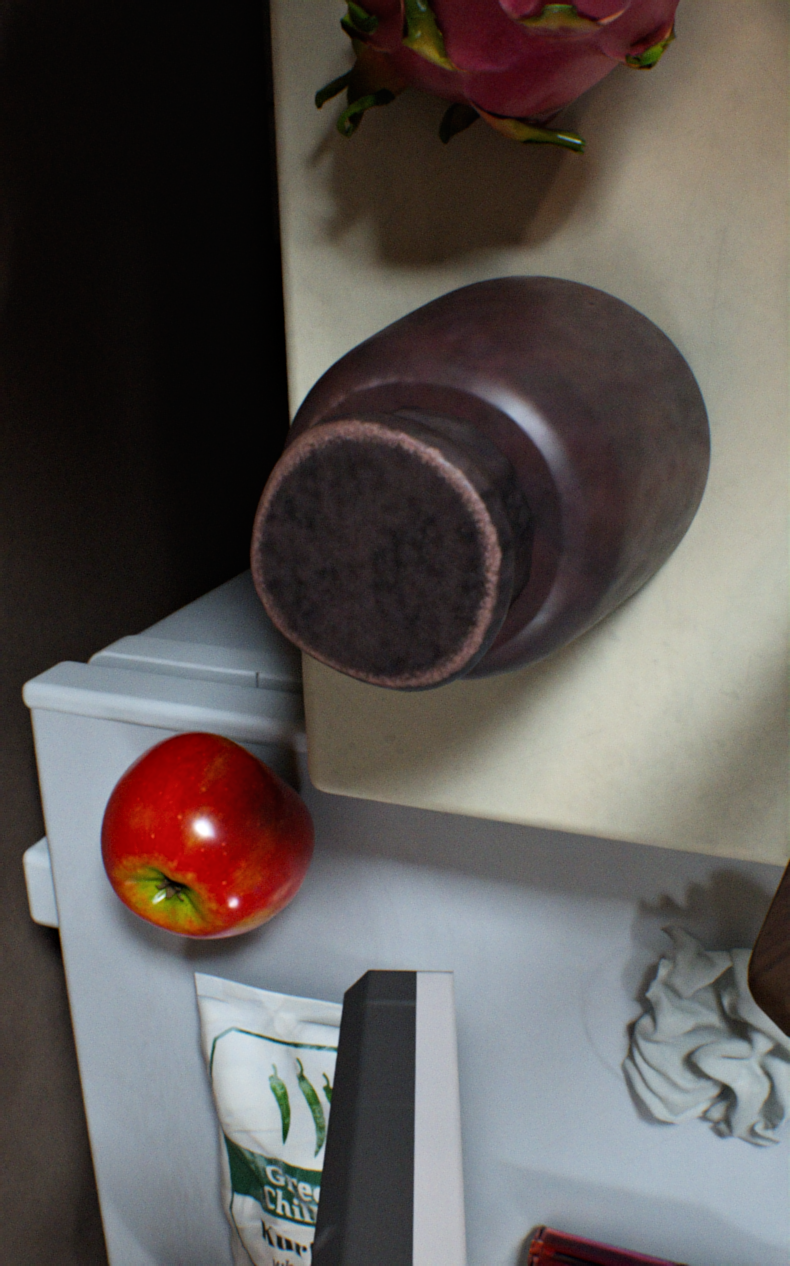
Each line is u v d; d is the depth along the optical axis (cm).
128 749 61.6
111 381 77.8
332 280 42.4
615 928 54.9
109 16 73.4
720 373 38.9
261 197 90.0
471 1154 61.3
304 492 31.0
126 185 76.8
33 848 68.0
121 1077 68.3
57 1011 79.3
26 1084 77.2
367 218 41.4
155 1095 67.8
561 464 31.9
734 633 41.0
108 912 65.1
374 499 30.5
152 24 77.0
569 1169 59.5
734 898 52.5
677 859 53.0
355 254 41.9
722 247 37.8
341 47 40.0
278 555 31.8
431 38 31.9
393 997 11.7
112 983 66.5
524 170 39.2
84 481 76.6
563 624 33.6
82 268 74.2
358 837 58.3
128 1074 68.1
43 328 71.9
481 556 29.9
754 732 41.7
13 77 67.2
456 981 58.7
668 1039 54.0
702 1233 57.9
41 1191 79.4
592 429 32.5
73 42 71.0
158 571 84.2
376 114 40.3
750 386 38.6
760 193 36.9
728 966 52.2
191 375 85.0
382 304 42.1
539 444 31.9
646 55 32.0
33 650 74.1
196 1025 65.2
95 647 79.2
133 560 81.7
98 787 62.9
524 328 34.0
